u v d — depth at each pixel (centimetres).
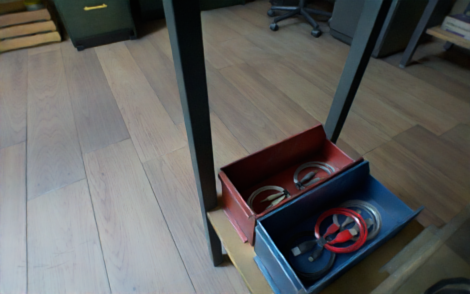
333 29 171.7
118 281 65.5
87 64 147.2
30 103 119.8
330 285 38.5
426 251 42.3
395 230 37.9
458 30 126.7
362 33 40.1
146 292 63.8
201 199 45.2
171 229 75.9
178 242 73.1
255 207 47.5
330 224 45.2
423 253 42.0
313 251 41.8
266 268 39.4
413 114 116.9
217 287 64.8
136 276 66.4
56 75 138.2
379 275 39.6
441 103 123.4
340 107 49.7
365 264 40.7
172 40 25.5
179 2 22.1
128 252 70.8
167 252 71.0
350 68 44.4
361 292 37.8
